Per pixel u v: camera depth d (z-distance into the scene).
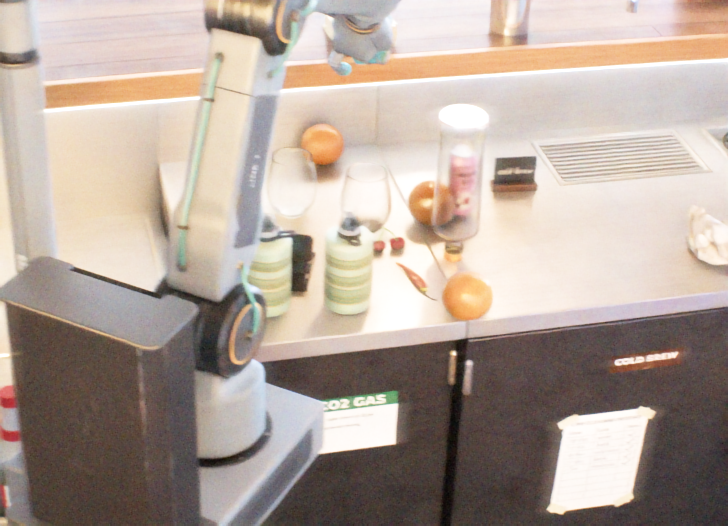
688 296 2.362
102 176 2.654
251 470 1.868
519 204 2.586
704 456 2.576
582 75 2.780
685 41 2.768
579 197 2.615
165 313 1.570
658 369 2.437
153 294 1.613
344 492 2.454
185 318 1.563
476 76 2.715
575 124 2.835
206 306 1.789
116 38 2.682
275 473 1.892
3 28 1.571
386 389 2.358
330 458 2.407
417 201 2.474
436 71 2.677
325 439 2.383
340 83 2.644
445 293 2.261
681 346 2.422
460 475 2.456
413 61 2.655
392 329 2.256
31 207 1.688
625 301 2.339
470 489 2.479
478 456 2.443
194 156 1.751
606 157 2.752
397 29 2.752
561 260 2.436
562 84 2.780
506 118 2.791
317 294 2.329
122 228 2.658
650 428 2.505
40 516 1.744
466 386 2.343
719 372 2.475
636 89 2.825
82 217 2.688
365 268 2.246
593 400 2.438
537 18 2.821
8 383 2.251
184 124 2.638
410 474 2.468
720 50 2.797
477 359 2.332
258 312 1.837
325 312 2.287
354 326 2.258
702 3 2.924
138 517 1.659
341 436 2.387
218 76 1.733
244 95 1.722
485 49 2.689
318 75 2.625
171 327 1.549
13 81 1.602
